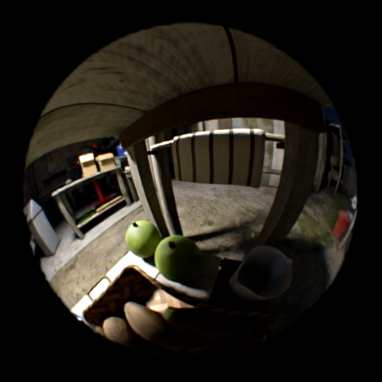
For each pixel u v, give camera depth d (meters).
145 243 0.253
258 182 0.227
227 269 0.235
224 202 1.196
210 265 0.262
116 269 0.223
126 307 0.080
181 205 1.249
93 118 0.084
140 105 0.119
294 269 0.229
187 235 0.764
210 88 0.090
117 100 0.077
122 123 0.166
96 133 0.145
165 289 0.124
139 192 0.340
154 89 0.084
